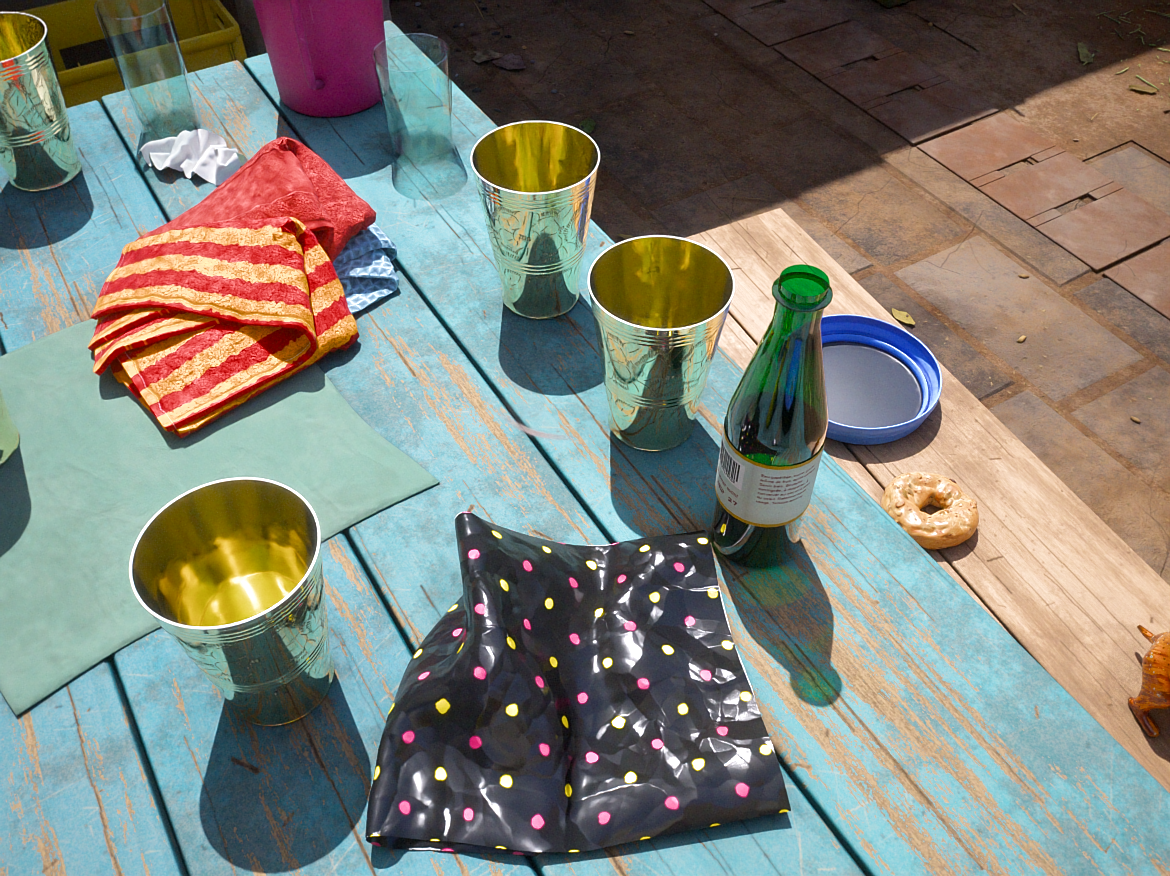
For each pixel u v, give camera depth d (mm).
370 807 548
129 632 638
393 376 788
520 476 723
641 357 656
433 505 706
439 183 952
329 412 760
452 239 898
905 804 570
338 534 689
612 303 712
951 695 613
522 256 774
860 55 2534
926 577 668
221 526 571
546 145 795
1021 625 983
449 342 812
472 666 571
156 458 732
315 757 587
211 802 570
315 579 529
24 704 606
